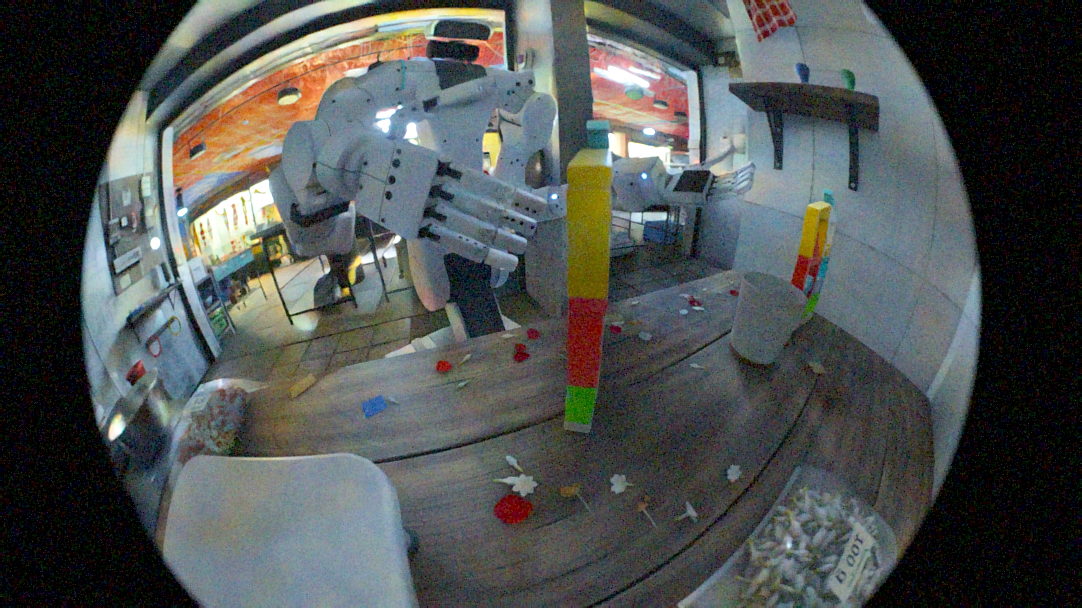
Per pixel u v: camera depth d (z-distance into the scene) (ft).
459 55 1.185
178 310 2.461
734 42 3.750
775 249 1.293
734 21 0.687
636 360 0.841
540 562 0.325
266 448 0.444
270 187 0.618
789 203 1.085
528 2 2.840
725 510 0.341
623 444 0.563
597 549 0.339
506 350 0.934
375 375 0.810
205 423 0.325
